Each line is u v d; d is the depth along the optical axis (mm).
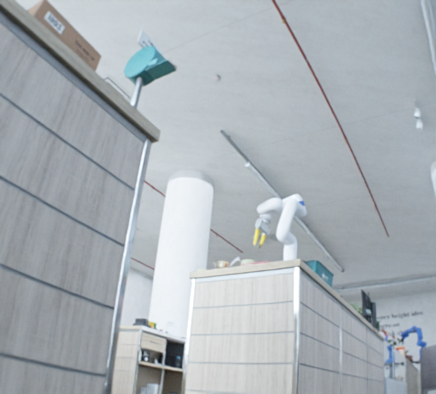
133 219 988
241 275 2161
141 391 4421
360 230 9297
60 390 692
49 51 816
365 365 3178
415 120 5606
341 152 6553
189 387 2007
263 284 2067
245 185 7782
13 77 722
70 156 839
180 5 4186
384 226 8747
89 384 759
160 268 6646
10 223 677
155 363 4619
